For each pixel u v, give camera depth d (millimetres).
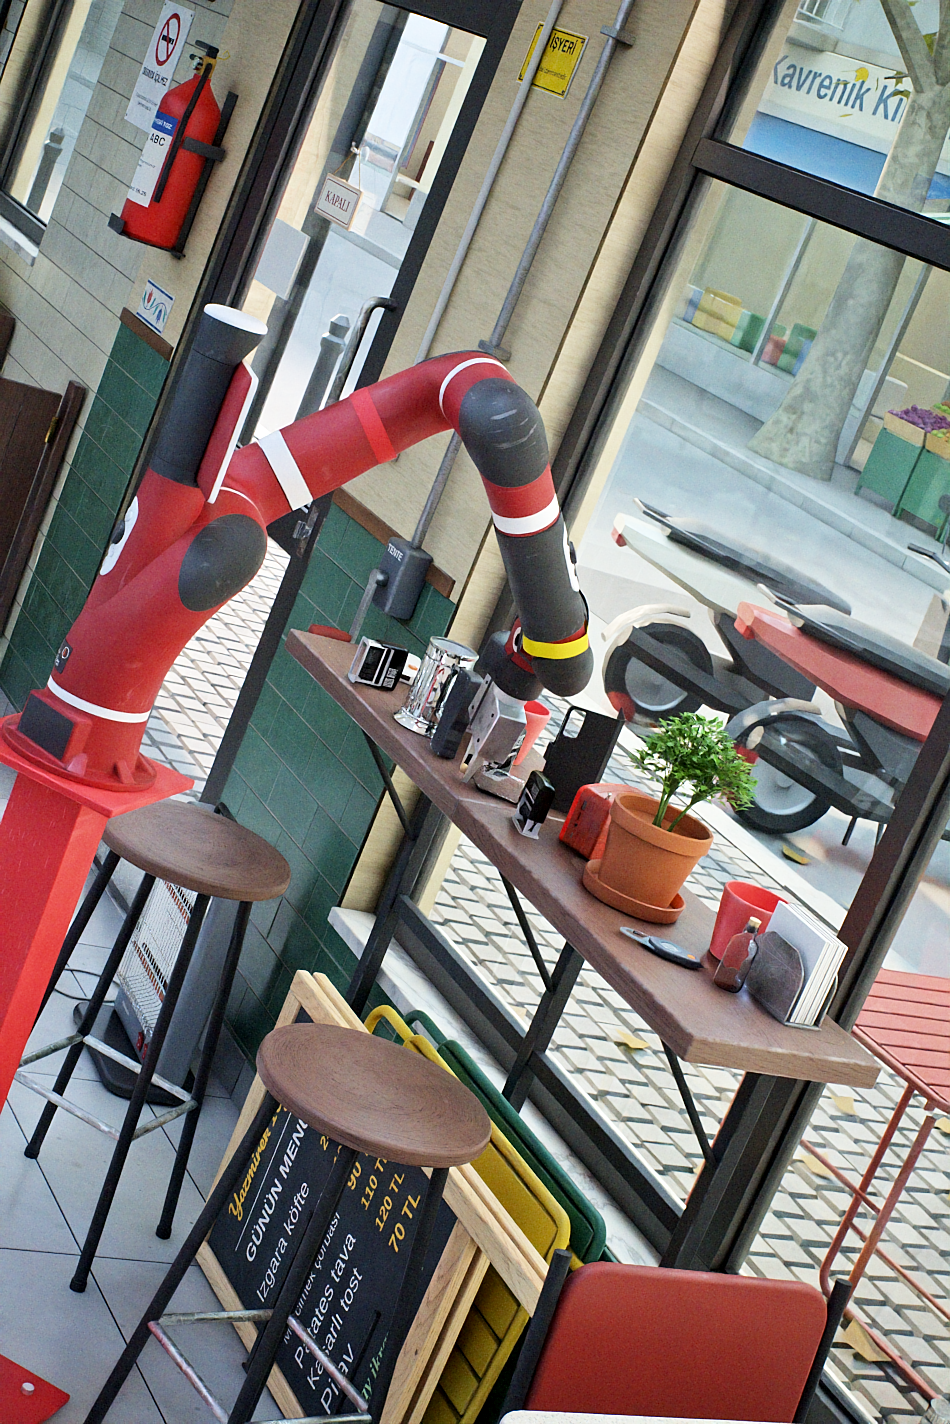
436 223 4652
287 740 4692
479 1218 3258
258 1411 3591
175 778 3098
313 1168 3683
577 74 4268
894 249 3556
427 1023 3870
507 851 3329
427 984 4189
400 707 3827
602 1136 3477
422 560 4327
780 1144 3360
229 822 3863
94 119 6435
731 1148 3227
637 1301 2629
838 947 3050
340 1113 2980
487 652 3443
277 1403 3632
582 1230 3356
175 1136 4343
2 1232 3798
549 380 4149
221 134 5622
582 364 4163
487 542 4222
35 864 3018
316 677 3928
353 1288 3511
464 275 4471
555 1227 3306
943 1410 2578
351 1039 3211
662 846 3216
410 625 4369
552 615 3176
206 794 5010
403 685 3968
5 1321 3561
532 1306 3111
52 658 5862
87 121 6480
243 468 3117
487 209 4448
